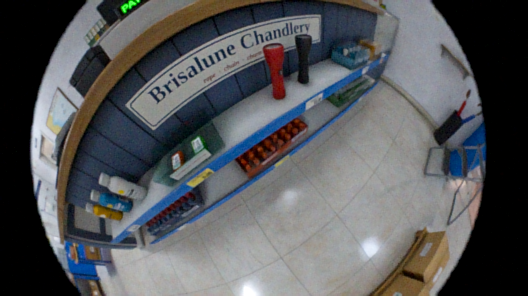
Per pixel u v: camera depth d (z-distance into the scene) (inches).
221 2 4.93
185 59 8.08
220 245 28.67
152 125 10.21
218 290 21.87
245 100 14.67
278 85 11.98
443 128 16.45
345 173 30.74
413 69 23.42
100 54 4.58
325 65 15.63
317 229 26.22
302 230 26.99
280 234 27.66
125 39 5.50
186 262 26.90
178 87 9.51
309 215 28.32
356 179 29.15
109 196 8.06
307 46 9.75
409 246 13.88
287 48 12.22
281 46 8.47
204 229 31.47
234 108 14.39
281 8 7.91
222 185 20.02
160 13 6.00
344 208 26.77
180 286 22.46
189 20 5.02
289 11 8.40
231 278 23.62
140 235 31.73
